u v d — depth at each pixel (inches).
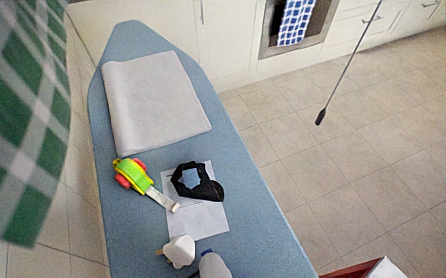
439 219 55.63
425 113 73.78
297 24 61.32
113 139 24.85
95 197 26.32
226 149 24.39
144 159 23.59
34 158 3.18
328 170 62.32
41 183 3.26
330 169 62.50
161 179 22.43
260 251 19.09
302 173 61.72
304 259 18.82
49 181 3.42
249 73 72.27
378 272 22.12
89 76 43.19
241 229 20.02
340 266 49.84
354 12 70.46
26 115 3.17
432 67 86.00
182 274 18.10
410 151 65.97
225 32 58.38
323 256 50.86
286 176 61.18
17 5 4.38
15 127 2.93
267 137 67.88
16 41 3.36
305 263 18.66
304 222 54.78
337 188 59.56
